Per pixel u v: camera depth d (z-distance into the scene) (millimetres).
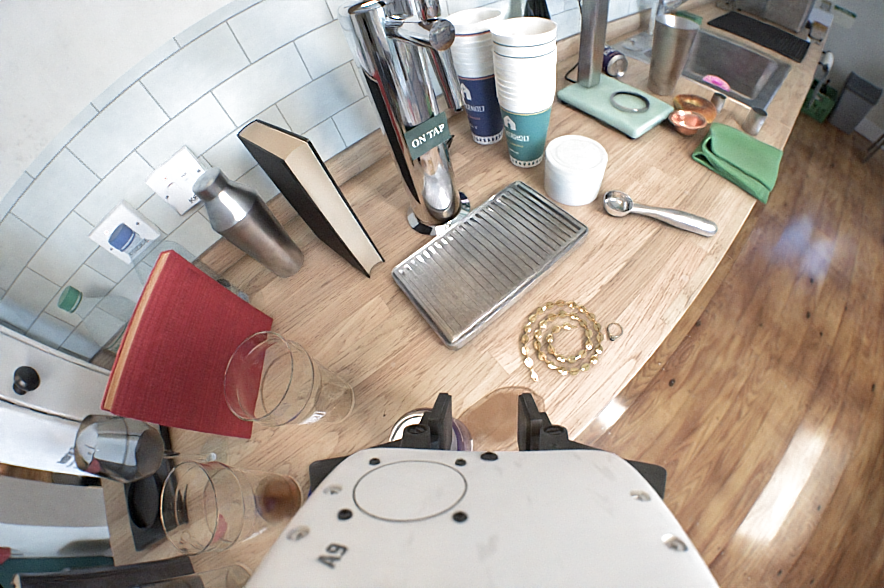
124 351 229
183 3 263
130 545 279
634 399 1051
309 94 459
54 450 214
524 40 328
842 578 392
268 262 453
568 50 724
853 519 493
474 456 90
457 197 468
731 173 415
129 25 235
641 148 506
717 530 708
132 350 225
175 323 284
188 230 462
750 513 695
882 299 856
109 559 833
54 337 356
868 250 1003
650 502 57
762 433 828
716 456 849
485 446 315
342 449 339
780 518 639
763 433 827
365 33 240
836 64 1348
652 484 80
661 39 487
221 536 179
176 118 347
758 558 595
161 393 248
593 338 353
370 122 567
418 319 415
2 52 134
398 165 393
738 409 908
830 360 851
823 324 937
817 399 800
